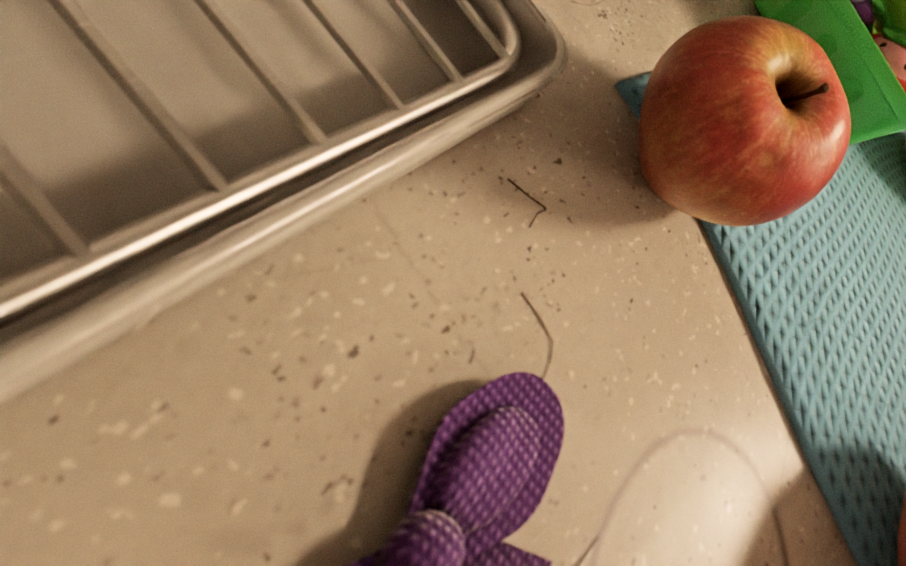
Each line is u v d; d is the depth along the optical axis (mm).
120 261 69
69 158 80
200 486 76
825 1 270
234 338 86
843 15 262
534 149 146
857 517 158
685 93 140
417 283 109
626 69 192
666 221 168
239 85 101
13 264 71
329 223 103
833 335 195
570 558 103
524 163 141
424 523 84
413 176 119
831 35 270
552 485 108
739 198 139
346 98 113
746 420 151
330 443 87
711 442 139
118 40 91
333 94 112
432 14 140
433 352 104
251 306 89
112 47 79
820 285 206
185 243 84
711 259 173
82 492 69
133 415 75
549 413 108
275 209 81
